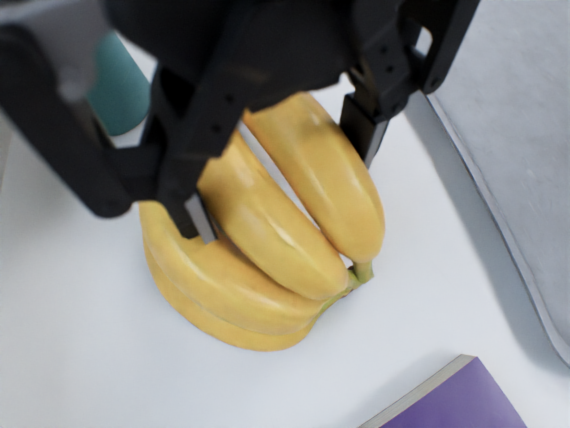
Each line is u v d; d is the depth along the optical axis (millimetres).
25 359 209
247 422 176
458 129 217
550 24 241
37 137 61
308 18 72
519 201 193
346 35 82
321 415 172
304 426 171
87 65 62
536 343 166
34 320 219
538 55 231
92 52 61
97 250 231
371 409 169
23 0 54
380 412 168
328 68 88
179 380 190
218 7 60
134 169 93
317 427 170
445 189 207
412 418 146
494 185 200
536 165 200
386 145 225
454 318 179
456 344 174
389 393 171
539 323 169
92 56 61
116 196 87
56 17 52
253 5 57
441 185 209
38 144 63
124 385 194
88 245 234
